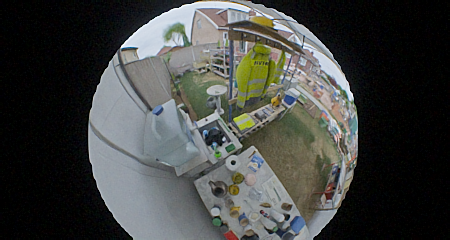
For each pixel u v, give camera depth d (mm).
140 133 385
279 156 1476
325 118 1652
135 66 477
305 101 2502
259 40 402
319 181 1000
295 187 1110
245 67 551
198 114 2172
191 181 814
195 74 4064
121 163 167
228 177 712
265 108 1567
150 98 908
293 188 1110
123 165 176
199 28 3608
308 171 1210
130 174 196
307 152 1432
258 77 721
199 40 5201
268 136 1719
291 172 1280
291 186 1135
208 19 2099
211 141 973
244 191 638
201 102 2434
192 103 2464
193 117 2121
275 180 650
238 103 932
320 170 1119
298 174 1230
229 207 518
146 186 266
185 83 3404
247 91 807
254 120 1349
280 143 1626
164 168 508
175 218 289
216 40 3753
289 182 1188
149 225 118
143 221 108
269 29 218
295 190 1079
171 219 257
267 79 801
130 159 229
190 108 2341
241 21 187
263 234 384
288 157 1437
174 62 3615
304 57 6140
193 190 720
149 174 342
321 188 890
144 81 775
